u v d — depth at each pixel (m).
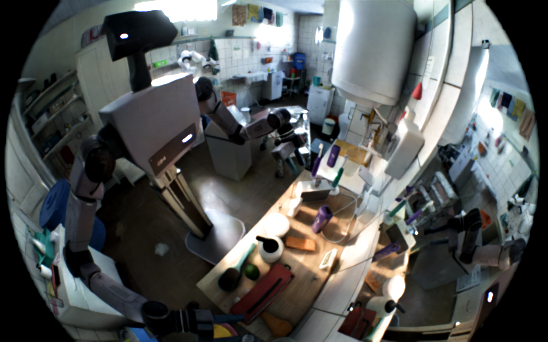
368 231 0.397
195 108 0.462
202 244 1.006
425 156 0.230
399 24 0.281
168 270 0.965
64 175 0.709
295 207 0.584
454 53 0.096
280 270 0.383
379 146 0.900
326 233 0.587
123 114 0.225
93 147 0.176
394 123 0.652
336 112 2.861
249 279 0.442
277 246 0.449
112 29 0.105
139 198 1.508
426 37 0.234
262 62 3.250
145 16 0.164
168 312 0.164
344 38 0.486
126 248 0.987
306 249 0.526
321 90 2.493
